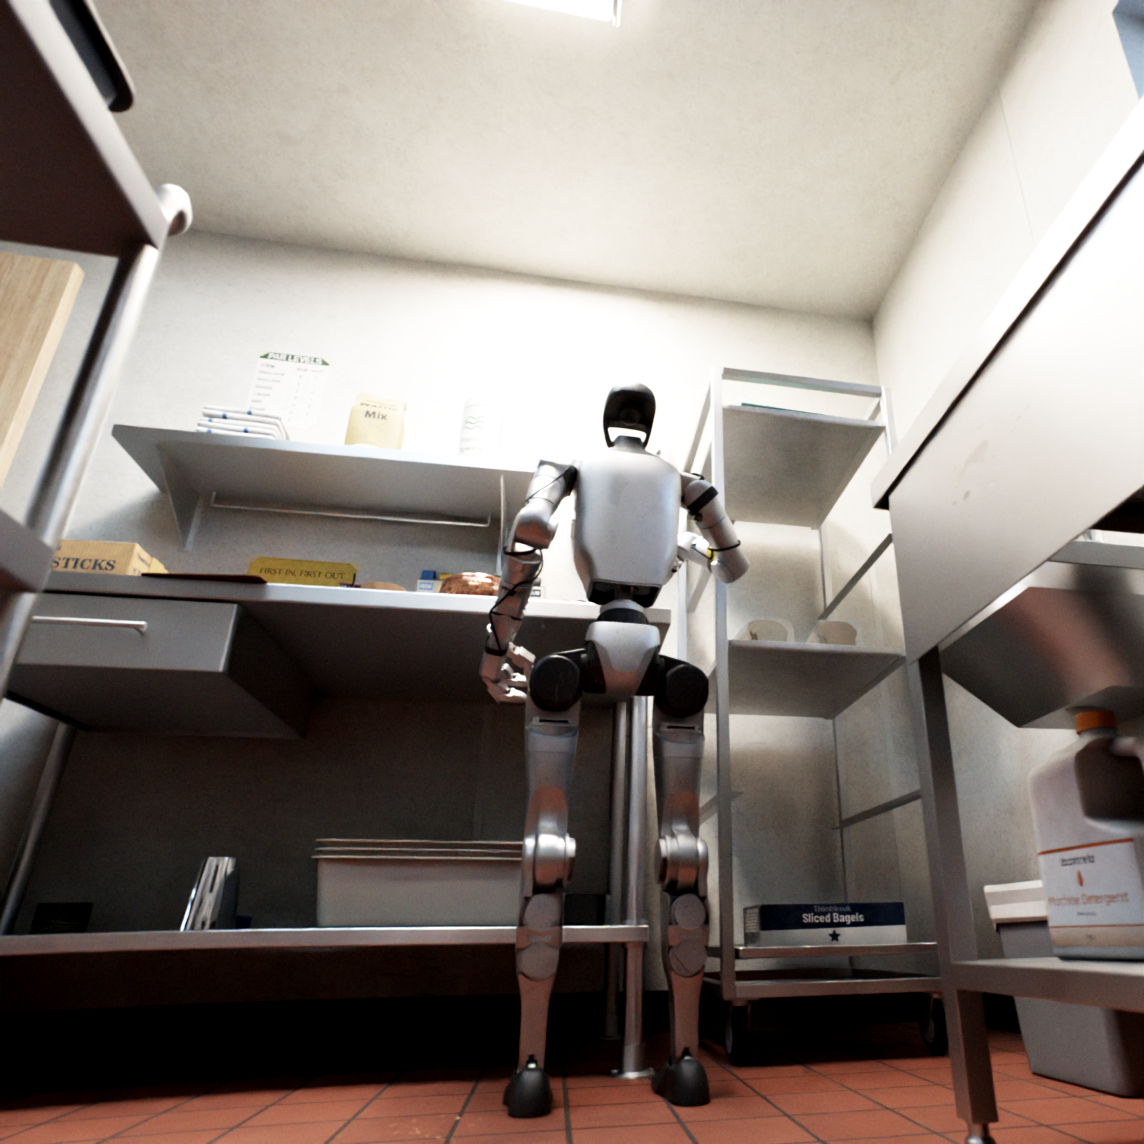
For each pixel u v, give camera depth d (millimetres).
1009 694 1557
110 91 723
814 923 1657
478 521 2461
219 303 2572
